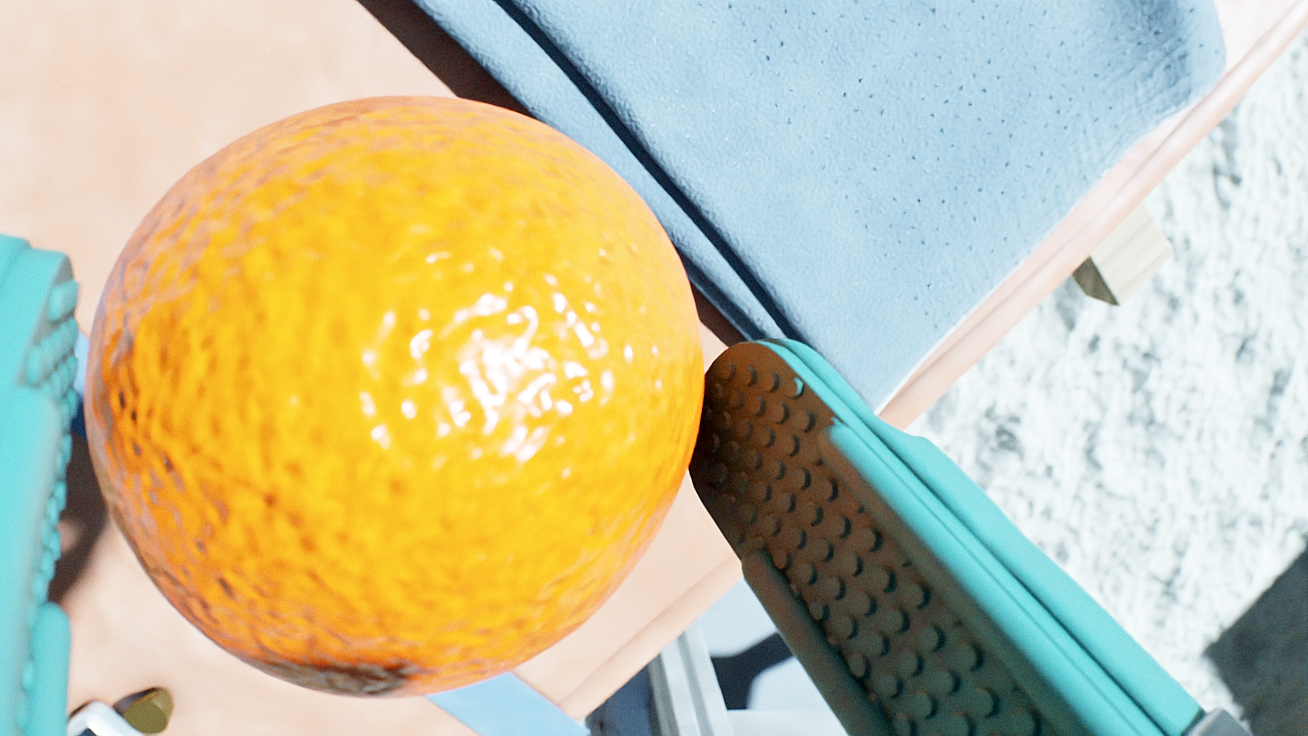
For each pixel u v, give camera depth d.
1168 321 1.108
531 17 0.323
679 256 0.379
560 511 0.068
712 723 0.490
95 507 0.371
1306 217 1.111
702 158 0.356
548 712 0.450
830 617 0.086
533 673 0.445
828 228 0.379
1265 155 1.060
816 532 0.090
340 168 0.066
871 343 0.401
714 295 0.389
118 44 0.310
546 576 0.070
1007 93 0.378
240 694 0.416
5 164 0.311
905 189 0.382
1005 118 0.381
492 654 0.072
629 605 0.443
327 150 0.068
